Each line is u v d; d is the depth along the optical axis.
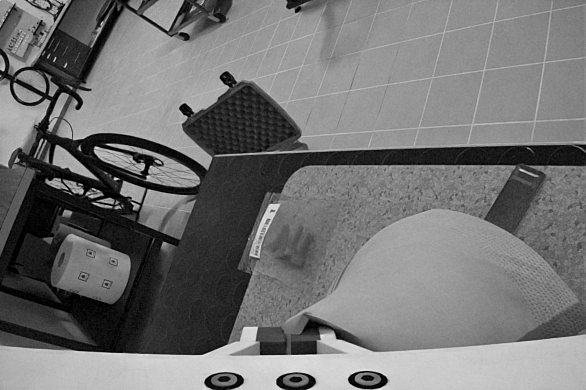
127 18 6.756
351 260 0.283
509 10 1.456
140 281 2.221
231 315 0.395
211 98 2.935
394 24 1.880
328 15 2.302
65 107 7.448
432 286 0.185
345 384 0.091
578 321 0.196
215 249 0.456
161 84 3.872
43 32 7.102
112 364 0.098
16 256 3.407
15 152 2.443
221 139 1.995
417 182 0.305
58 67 6.749
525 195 0.243
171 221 2.639
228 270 0.425
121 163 3.799
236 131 1.938
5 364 0.093
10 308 2.425
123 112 4.442
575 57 1.210
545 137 1.196
